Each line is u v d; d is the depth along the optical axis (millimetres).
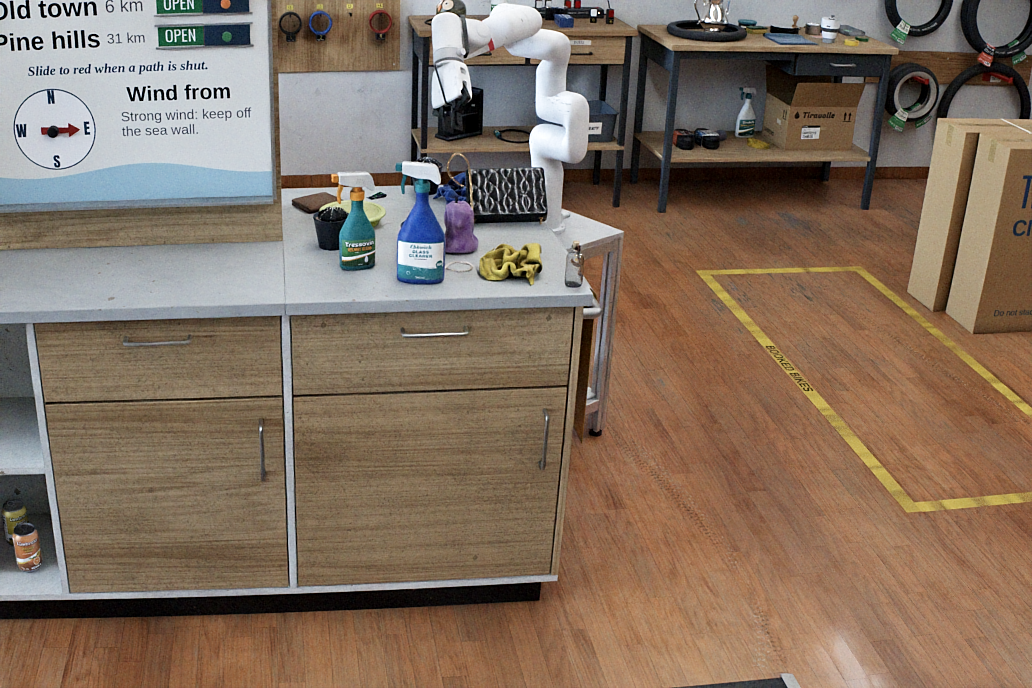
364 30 5705
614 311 3458
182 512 2670
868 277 4817
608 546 3080
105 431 2575
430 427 2609
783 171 6107
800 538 3078
